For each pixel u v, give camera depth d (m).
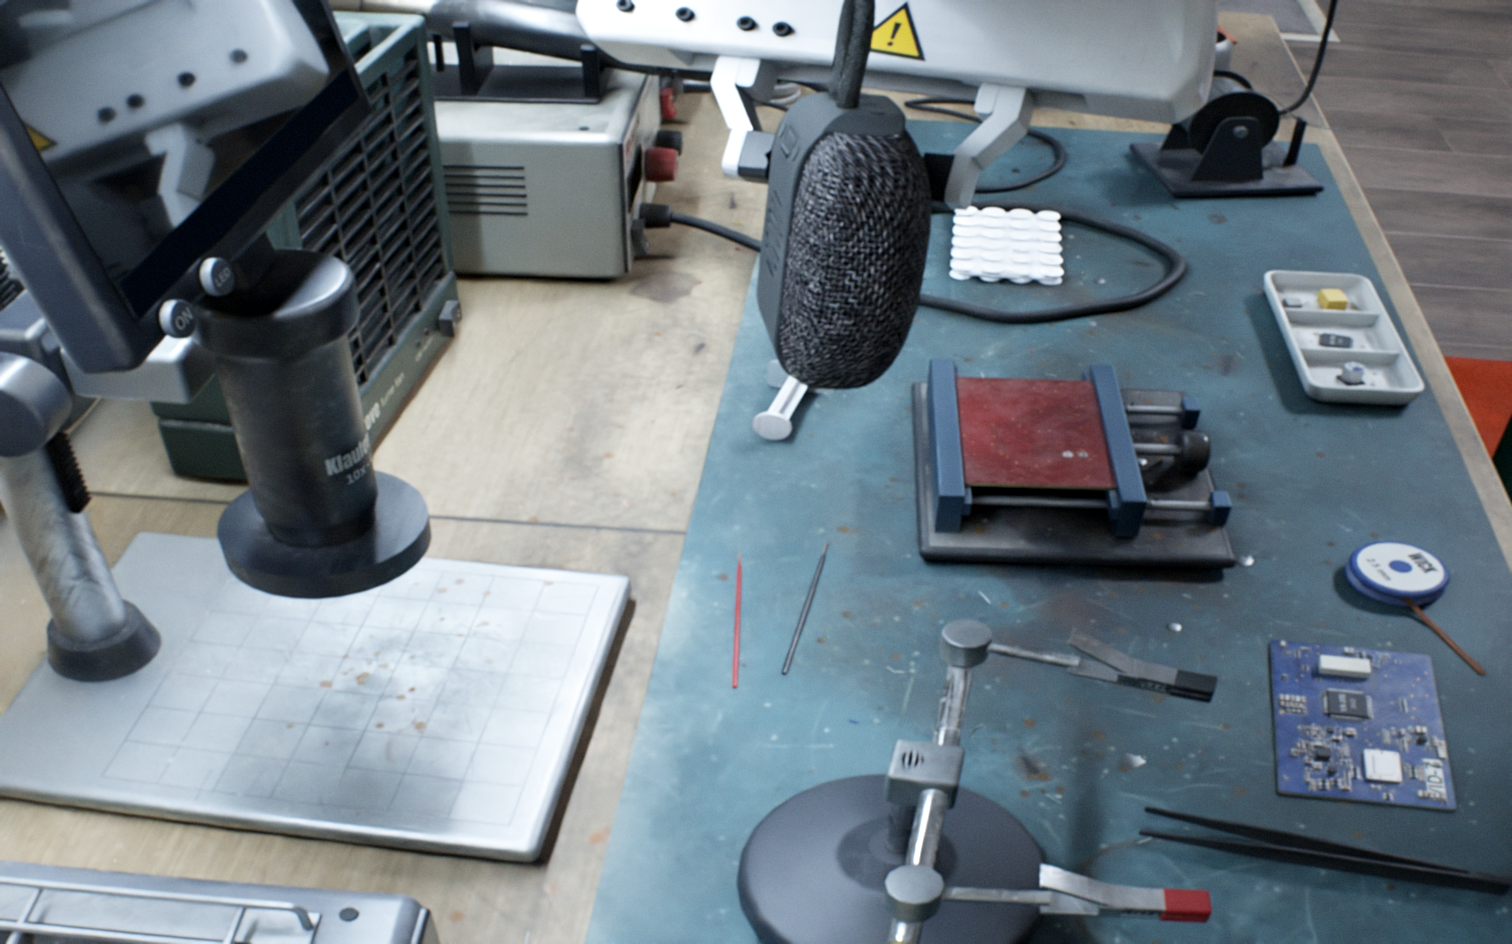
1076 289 0.863
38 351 0.456
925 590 0.646
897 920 0.419
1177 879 0.520
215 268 0.401
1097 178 0.987
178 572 0.630
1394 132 2.900
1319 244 0.917
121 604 0.575
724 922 0.503
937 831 0.447
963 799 0.530
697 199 0.954
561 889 0.515
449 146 0.801
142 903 0.429
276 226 0.593
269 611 0.612
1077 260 0.892
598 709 0.587
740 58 0.526
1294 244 0.916
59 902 0.427
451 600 0.620
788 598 0.641
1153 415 0.742
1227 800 0.550
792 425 0.746
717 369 0.790
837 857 0.501
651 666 0.608
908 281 0.471
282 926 0.424
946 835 0.510
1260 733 0.579
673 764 0.562
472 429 0.742
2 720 0.556
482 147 0.800
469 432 0.740
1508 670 0.608
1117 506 0.651
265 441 0.476
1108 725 0.581
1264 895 0.514
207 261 0.401
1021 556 0.653
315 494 0.492
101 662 0.571
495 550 0.666
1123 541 0.661
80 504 0.531
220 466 0.690
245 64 0.427
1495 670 0.608
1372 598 0.643
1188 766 0.564
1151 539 0.662
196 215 0.400
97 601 0.560
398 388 0.741
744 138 0.525
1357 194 0.982
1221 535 0.665
